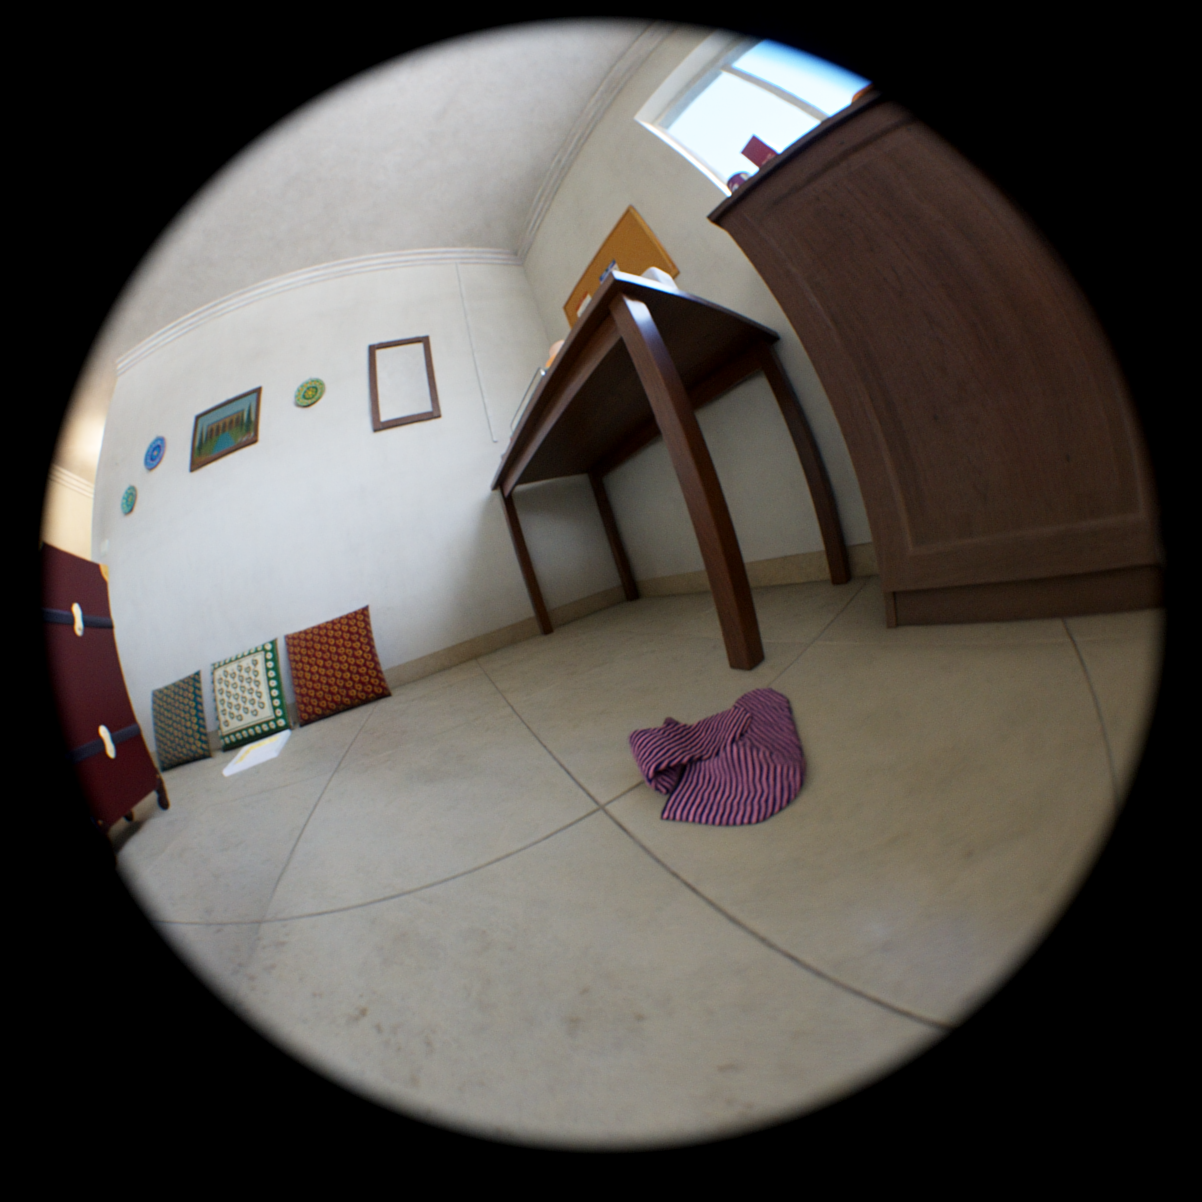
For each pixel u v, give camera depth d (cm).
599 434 120.3
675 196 64.8
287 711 86.4
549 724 54.6
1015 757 10.0
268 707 80.0
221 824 22.7
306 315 96.9
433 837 28.1
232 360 75.1
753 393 85.6
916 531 33.8
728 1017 6.3
